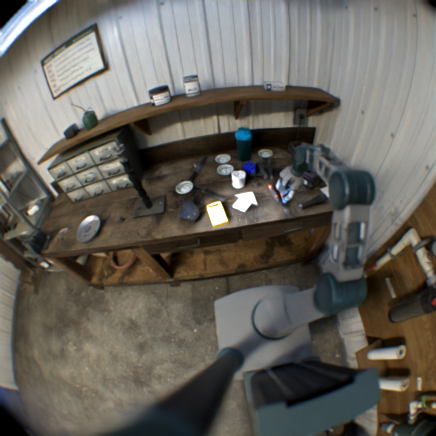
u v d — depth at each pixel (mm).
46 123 723
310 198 894
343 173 334
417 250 401
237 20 560
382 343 594
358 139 756
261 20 559
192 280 1416
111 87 739
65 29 290
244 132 965
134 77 736
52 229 922
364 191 321
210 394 104
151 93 702
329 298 371
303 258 1403
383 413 310
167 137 1101
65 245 826
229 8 493
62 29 276
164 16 482
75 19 266
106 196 1051
